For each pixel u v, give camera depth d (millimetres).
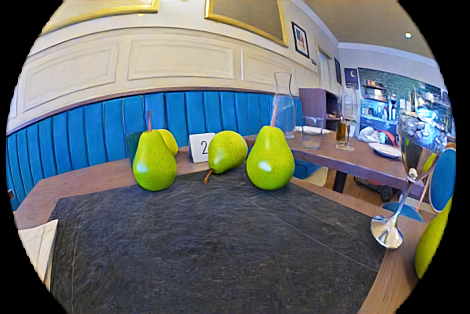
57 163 463
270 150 216
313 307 62
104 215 159
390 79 2026
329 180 1920
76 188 215
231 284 97
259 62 1385
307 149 476
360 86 2854
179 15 818
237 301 80
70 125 511
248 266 115
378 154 416
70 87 505
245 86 1337
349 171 355
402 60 1462
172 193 235
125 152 754
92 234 119
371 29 1419
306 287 83
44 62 265
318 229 148
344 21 1689
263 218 180
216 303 78
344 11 1352
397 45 1266
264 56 1392
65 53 378
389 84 2104
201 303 77
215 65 1124
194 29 903
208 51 1056
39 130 347
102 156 663
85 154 596
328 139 635
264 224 169
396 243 76
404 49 1177
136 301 65
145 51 780
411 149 70
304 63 1900
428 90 1022
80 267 68
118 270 88
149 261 110
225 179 283
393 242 79
